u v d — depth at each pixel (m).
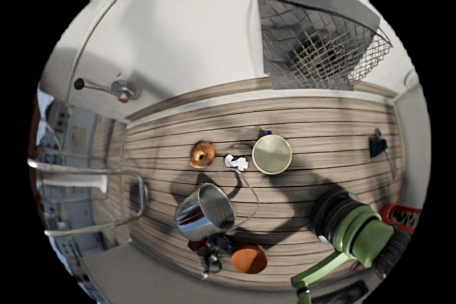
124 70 0.217
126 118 0.519
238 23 0.150
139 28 0.119
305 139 0.324
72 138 0.670
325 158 0.298
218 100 0.439
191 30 0.160
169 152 0.463
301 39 0.162
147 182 0.482
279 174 0.333
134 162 0.534
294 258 0.267
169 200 0.431
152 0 0.070
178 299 0.200
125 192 0.537
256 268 0.267
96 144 0.848
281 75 0.269
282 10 0.107
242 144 0.380
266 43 0.191
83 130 0.837
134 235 0.480
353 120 0.276
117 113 0.450
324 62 0.205
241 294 0.258
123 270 0.238
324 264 0.138
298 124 0.337
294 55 0.211
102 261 0.205
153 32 0.142
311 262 0.243
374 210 0.196
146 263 0.359
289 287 0.235
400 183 0.144
